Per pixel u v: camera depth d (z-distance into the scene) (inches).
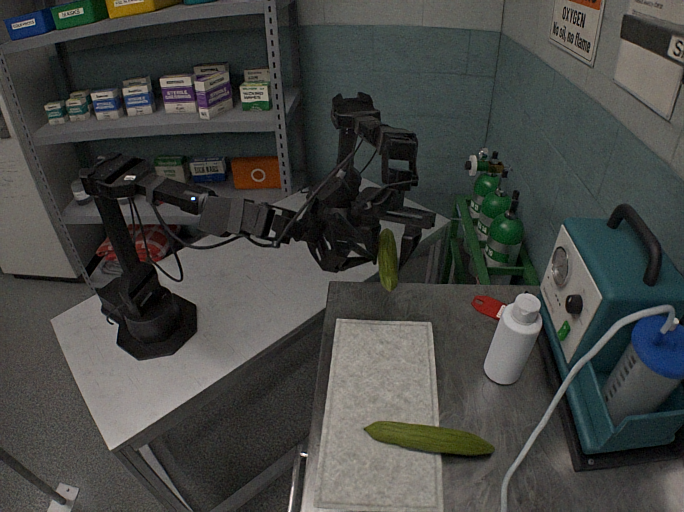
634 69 27.64
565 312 25.79
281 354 72.76
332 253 26.13
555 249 27.79
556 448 22.70
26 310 80.33
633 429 19.58
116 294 39.55
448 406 25.62
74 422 60.32
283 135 59.86
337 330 30.74
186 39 66.58
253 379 68.63
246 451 58.41
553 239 45.89
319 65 68.89
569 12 37.66
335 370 27.97
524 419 24.50
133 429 30.35
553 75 44.18
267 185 76.24
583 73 36.88
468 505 20.51
